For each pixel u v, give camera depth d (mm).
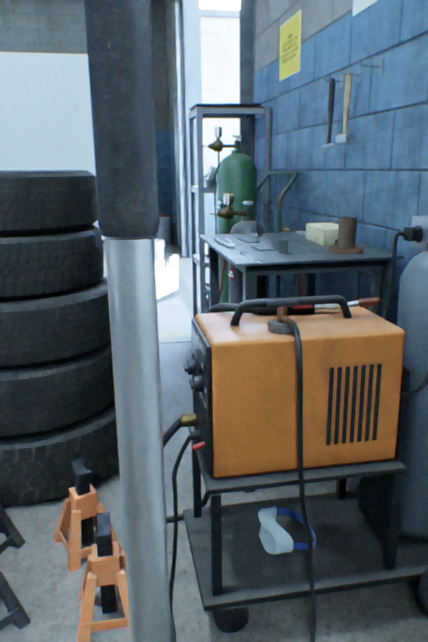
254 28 3574
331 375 1305
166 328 4152
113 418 2109
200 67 6767
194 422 1482
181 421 1489
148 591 440
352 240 1955
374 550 1519
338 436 1355
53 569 1665
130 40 332
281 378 1286
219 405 1275
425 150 1743
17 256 1804
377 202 2078
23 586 1598
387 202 2003
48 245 1847
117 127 343
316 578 1419
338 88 2362
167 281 5019
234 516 1675
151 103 351
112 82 336
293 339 1268
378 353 1315
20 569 1667
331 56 2414
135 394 394
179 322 4309
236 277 2972
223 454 1311
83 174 1953
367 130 2123
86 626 1396
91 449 2021
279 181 3262
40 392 1875
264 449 1327
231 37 8748
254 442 1317
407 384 1392
